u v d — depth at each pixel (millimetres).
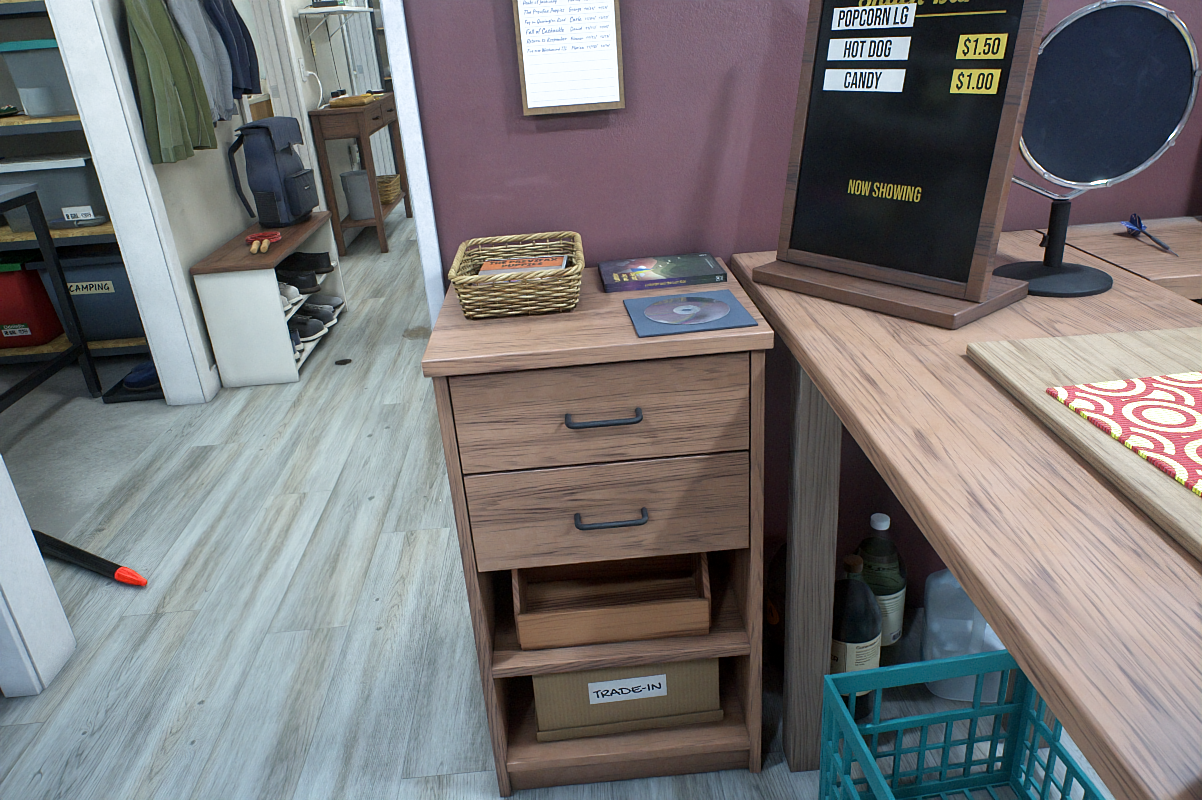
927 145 1121
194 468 2645
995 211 1058
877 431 838
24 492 2575
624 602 1447
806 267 1292
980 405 875
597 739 1448
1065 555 637
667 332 1126
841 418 923
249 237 3343
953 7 1068
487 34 1317
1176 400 812
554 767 1422
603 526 1195
